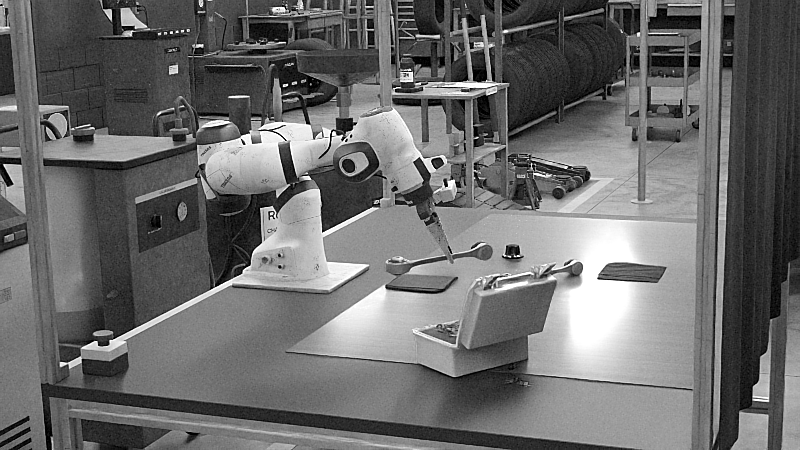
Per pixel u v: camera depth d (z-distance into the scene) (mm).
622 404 2370
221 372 2610
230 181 2847
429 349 2586
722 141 10596
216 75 12994
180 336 2865
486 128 10505
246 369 2625
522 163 7932
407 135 2706
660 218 3969
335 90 13651
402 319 2945
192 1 13807
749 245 2277
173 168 4063
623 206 8062
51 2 11580
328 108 13520
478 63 10419
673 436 2209
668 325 2846
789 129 3130
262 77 12807
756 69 2229
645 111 8043
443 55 17805
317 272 3302
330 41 16727
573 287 3183
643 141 8079
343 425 2346
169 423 2492
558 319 2913
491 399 2414
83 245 3996
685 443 2177
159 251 4014
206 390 2504
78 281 4007
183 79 11649
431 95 7183
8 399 3312
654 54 16686
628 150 10254
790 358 5043
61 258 3980
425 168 2715
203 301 3150
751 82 2221
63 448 2608
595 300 3062
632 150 10249
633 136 10676
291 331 2881
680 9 16259
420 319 2941
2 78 15663
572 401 2392
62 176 3929
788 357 5056
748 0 2085
